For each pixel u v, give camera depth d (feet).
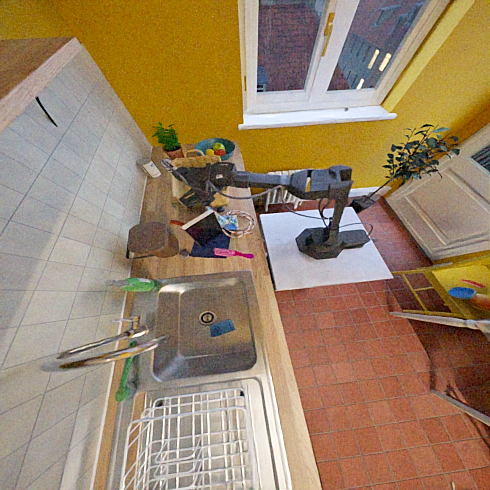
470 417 3.636
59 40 1.266
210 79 2.701
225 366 1.921
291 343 4.340
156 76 2.595
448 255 4.891
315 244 2.130
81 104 2.008
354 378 3.982
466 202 4.324
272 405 1.638
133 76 2.567
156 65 2.476
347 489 3.191
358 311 4.685
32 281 1.266
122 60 2.389
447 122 3.943
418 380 3.948
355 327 4.499
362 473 3.280
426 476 3.257
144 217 2.777
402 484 3.209
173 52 2.366
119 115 2.724
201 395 1.645
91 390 1.548
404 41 2.834
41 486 1.124
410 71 3.066
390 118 3.598
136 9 1.992
